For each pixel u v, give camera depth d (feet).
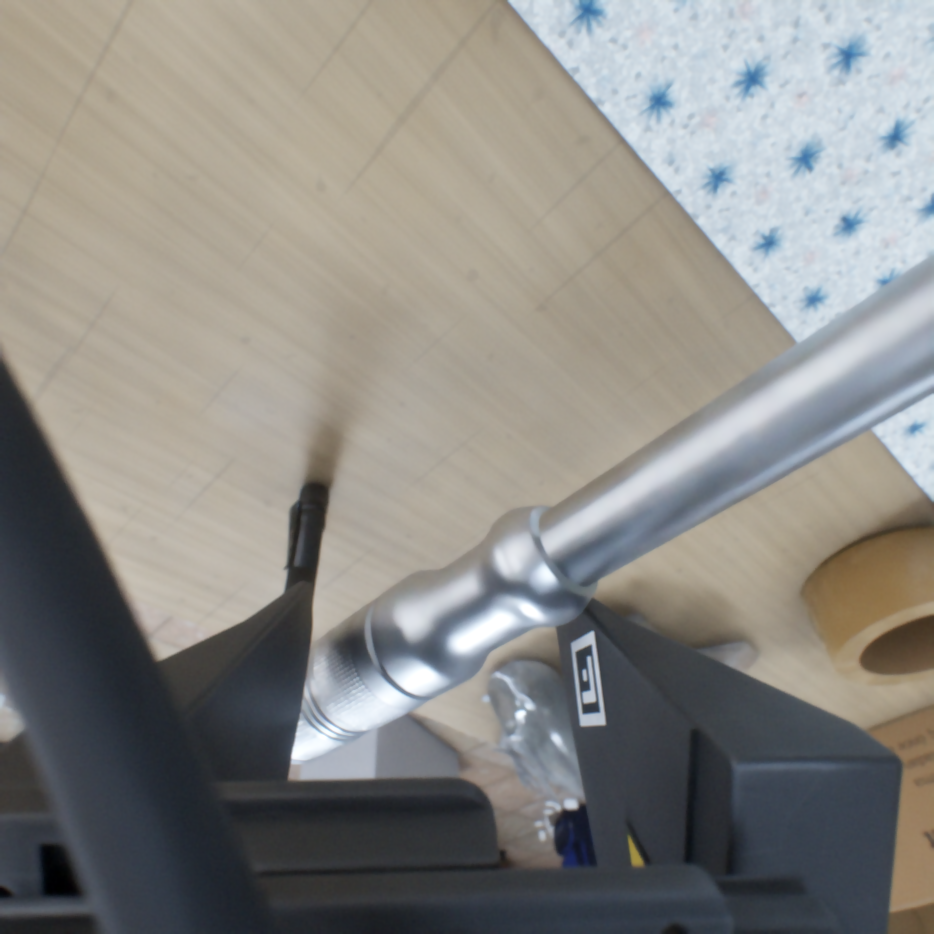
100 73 0.623
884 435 1.011
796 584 1.308
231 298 0.795
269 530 1.095
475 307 0.824
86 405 0.893
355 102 0.654
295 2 0.594
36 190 0.693
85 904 0.191
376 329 0.838
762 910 0.187
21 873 0.198
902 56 0.644
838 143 0.698
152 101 0.642
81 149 0.668
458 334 0.850
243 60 0.623
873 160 0.713
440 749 7.834
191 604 1.228
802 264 0.796
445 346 0.862
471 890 0.167
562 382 0.916
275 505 1.054
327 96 0.648
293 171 0.696
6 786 0.211
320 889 0.167
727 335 0.878
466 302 0.818
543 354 0.881
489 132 0.681
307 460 0.989
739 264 0.791
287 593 0.435
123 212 0.715
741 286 0.827
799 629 1.433
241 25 0.603
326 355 0.860
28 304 0.784
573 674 0.424
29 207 0.705
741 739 0.242
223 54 0.618
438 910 0.164
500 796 9.391
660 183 0.729
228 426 0.934
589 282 0.810
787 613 1.383
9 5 0.582
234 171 0.692
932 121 0.689
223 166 0.688
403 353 0.866
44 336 0.815
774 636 1.448
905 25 0.625
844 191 0.736
